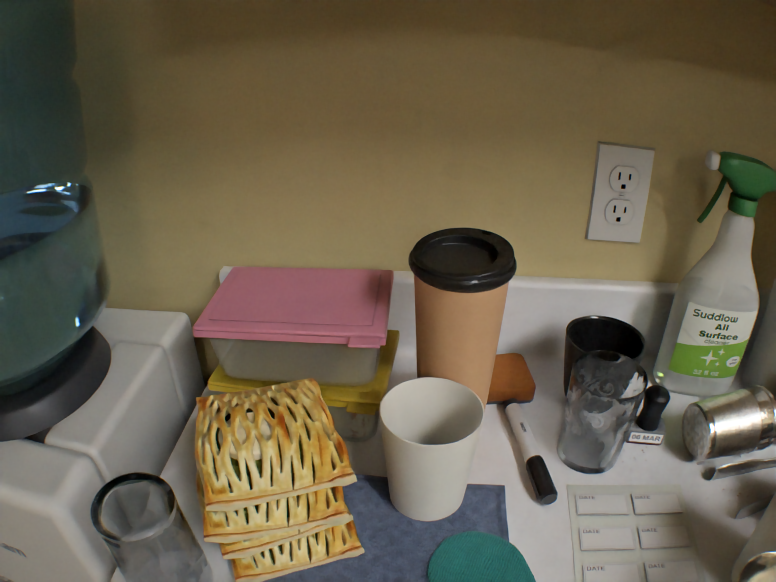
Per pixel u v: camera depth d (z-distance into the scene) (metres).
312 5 0.485
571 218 0.578
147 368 0.528
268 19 0.494
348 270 0.545
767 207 0.542
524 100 0.519
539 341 0.634
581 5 0.463
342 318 0.462
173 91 0.536
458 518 0.429
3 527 0.383
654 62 0.482
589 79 0.501
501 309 0.428
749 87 0.476
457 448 0.377
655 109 0.507
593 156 0.541
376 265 0.625
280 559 0.375
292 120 0.548
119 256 0.644
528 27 0.481
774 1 0.413
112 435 0.446
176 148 0.569
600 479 0.465
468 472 0.414
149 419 0.523
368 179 0.575
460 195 0.576
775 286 0.515
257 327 0.451
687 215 0.561
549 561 0.389
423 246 0.434
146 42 0.508
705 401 0.466
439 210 0.587
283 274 0.534
